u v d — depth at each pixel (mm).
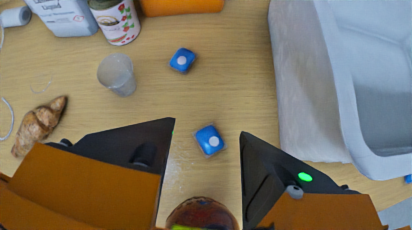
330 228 54
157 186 57
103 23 332
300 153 272
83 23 362
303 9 224
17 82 372
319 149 207
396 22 385
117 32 360
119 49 399
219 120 368
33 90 368
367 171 124
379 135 368
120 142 77
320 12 161
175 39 409
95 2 304
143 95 375
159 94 376
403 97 400
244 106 377
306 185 73
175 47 404
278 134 366
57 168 51
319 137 200
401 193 336
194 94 379
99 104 367
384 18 387
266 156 96
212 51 405
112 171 57
